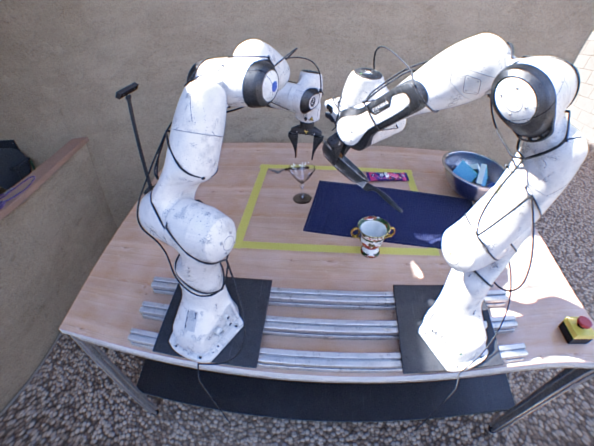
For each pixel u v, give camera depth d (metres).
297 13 1.509
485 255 0.559
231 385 1.335
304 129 1.178
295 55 1.663
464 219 0.594
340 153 0.991
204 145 0.596
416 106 0.561
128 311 0.928
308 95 0.991
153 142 2.025
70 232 1.885
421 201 1.366
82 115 1.880
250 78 0.609
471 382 1.284
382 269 1.075
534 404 0.995
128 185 2.251
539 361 0.746
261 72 0.611
